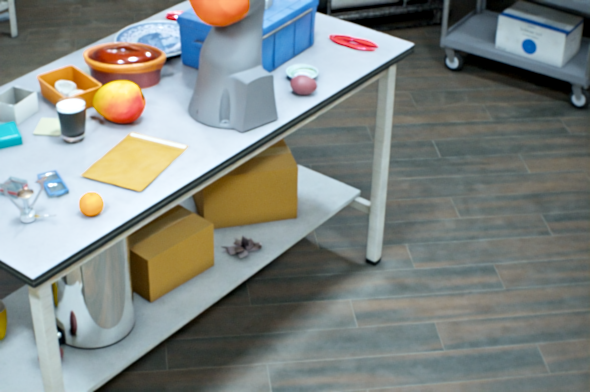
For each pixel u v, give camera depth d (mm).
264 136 2927
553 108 4845
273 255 3496
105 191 2703
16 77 5141
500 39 4985
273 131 2952
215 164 2805
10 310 3266
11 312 3258
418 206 4180
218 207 3571
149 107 3067
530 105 4868
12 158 2843
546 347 3480
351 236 4017
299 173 3904
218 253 3503
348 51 3364
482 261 3878
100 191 2703
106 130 2960
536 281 3775
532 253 3915
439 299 3699
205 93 2952
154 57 3146
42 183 2588
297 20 3260
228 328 3586
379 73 3297
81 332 3078
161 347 3509
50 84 3145
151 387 3352
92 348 3111
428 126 4703
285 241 3555
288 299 3710
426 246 3959
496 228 4051
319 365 3429
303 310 3660
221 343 3523
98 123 2993
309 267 3861
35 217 2610
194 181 2751
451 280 3787
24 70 5202
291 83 3098
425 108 4841
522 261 3875
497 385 3335
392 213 4141
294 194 3608
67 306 3036
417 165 4432
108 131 2955
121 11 5780
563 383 3334
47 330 2573
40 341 2599
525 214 4128
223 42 2898
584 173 4376
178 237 3299
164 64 3296
